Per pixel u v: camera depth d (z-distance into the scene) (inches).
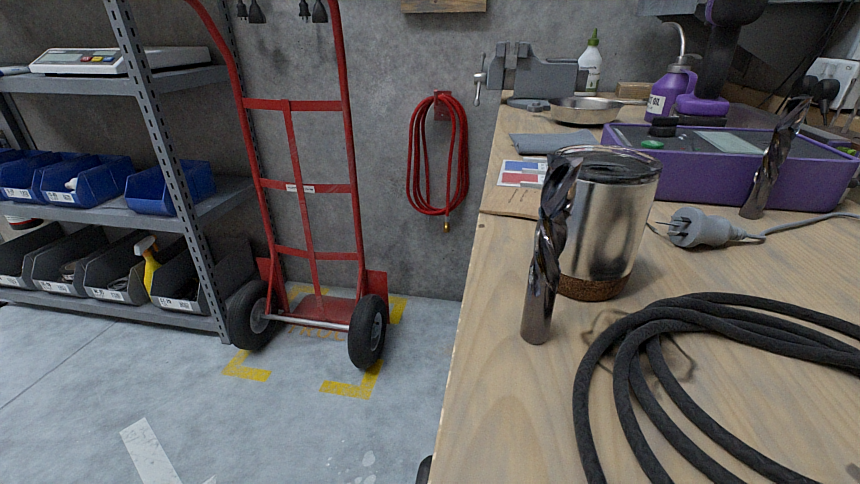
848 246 14.64
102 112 64.97
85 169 58.23
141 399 51.22
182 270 64.37
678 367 9.58
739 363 9.68
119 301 61.61
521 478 7.28
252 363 56.53
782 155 15.38
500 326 10.93
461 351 10.11
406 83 52.82
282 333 61.99
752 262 13.72
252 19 48.99
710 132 20.52
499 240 15.26
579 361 9.78
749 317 10.84
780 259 13.88
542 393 8.94
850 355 9.14
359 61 52.69
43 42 60.99
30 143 71.05
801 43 30.65
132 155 67.96
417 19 48.85
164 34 56.41
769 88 36.03
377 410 49.49
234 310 53.31
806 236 15.35
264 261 59.71
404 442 45.67
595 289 11.45
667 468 7.42
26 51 62.37
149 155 67.22
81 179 52.32
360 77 53.68
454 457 7.64
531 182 19.68
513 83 39.16
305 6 48.13
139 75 41.13
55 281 66.24
